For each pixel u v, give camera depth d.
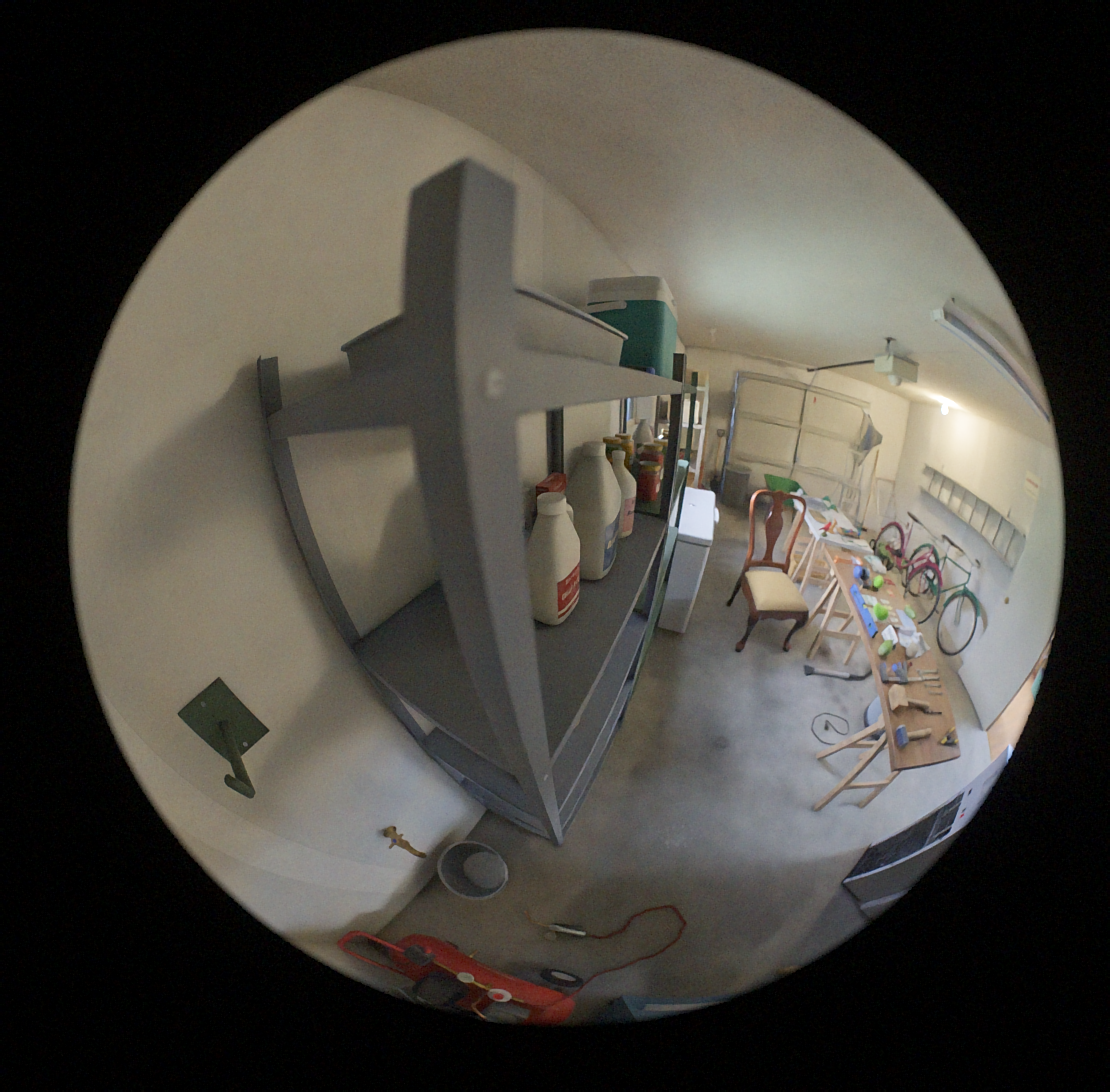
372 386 0.112
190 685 0.137
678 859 0.746
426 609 0.532
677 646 2.018
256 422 0.234
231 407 0.193
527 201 0.504
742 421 4.163
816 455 3.747
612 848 0.850
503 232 0.078
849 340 1.454
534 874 0.727
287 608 0.316
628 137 0.289
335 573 0.395
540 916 0.515
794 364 3.366
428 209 0.061
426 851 0.615
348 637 0.421
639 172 0.448
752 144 0.184
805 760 1.041
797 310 1.333
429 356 0.089
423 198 0.058
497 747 0.307
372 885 0.337
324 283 0.241
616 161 0.406
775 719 1.356
